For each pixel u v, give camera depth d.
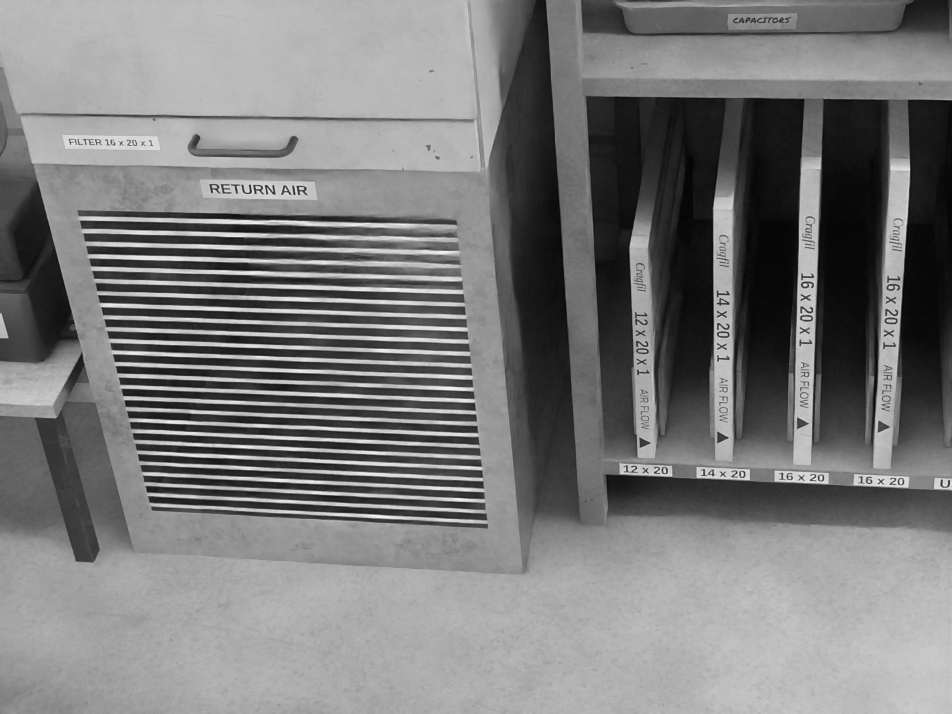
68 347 2.174
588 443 2.153
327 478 2.317
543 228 2.236
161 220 1.946
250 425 2.098
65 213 1.962
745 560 2.160
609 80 1.866
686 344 2.329
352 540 2.182
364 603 2.155
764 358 2.294
